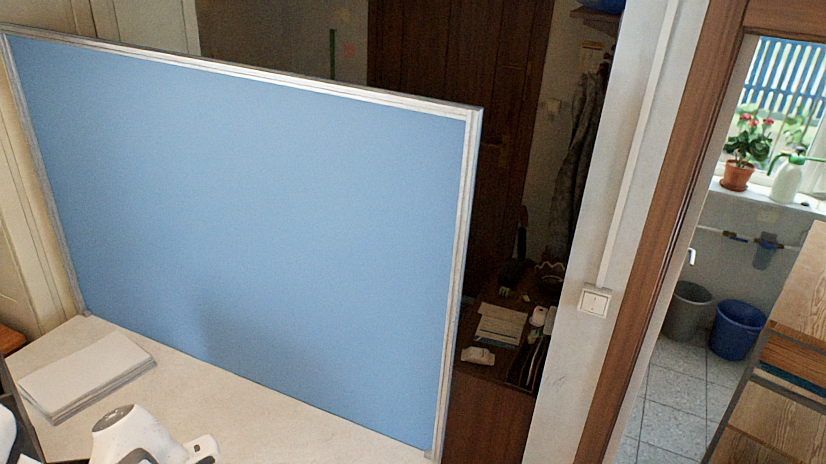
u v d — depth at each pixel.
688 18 0.980
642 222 1.177
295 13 3.105
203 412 1.409
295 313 1.321
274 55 3.093
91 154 1.370
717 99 1.014
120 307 1.626
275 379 1.470
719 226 3.099
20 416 1.027
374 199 1.080
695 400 2.837
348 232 1.143
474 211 3.196
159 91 1.184
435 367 1.213
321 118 1.047
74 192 1.469
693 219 1.286
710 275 3.241
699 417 2.735
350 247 1.159
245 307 1.387
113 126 1.292
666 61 1.025
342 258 1.182
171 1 1.803
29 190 1.533
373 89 0.968
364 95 0.971
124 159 1.327
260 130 1.119
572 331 1.368
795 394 1.863
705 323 3.377
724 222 3.079
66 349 1.570
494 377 1.682
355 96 0.974
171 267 1.439
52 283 1.674
